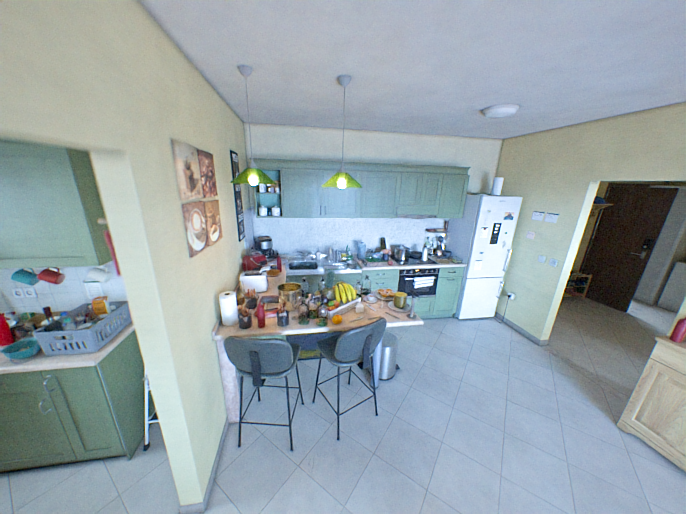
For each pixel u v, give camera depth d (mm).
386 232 3834
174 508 1545
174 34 1242
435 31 1162
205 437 1589
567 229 2859
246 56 1443
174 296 1241
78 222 1473
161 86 1174
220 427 1889
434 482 1716
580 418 2224
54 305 1914
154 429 2027
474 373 2726
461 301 3689
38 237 1469
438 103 2180
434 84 1773
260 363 1632
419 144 3522
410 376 2660
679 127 2009
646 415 1972
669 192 3623
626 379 2698
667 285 4271
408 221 3841
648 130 2185
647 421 1968
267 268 2439
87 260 1543
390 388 2496
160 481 1681
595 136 2569
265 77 1729
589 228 4477
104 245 1611
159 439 1951
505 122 2759
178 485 1444
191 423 1393
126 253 1022
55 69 649
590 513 1573
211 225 1761
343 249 3800
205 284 1664
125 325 1838
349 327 1932
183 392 1308
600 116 2439
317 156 3344
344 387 2494
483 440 2009
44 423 1592
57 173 1391
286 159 2969
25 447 1620
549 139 3032
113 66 861
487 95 1959
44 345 1497
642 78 1592
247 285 2411
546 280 3116
